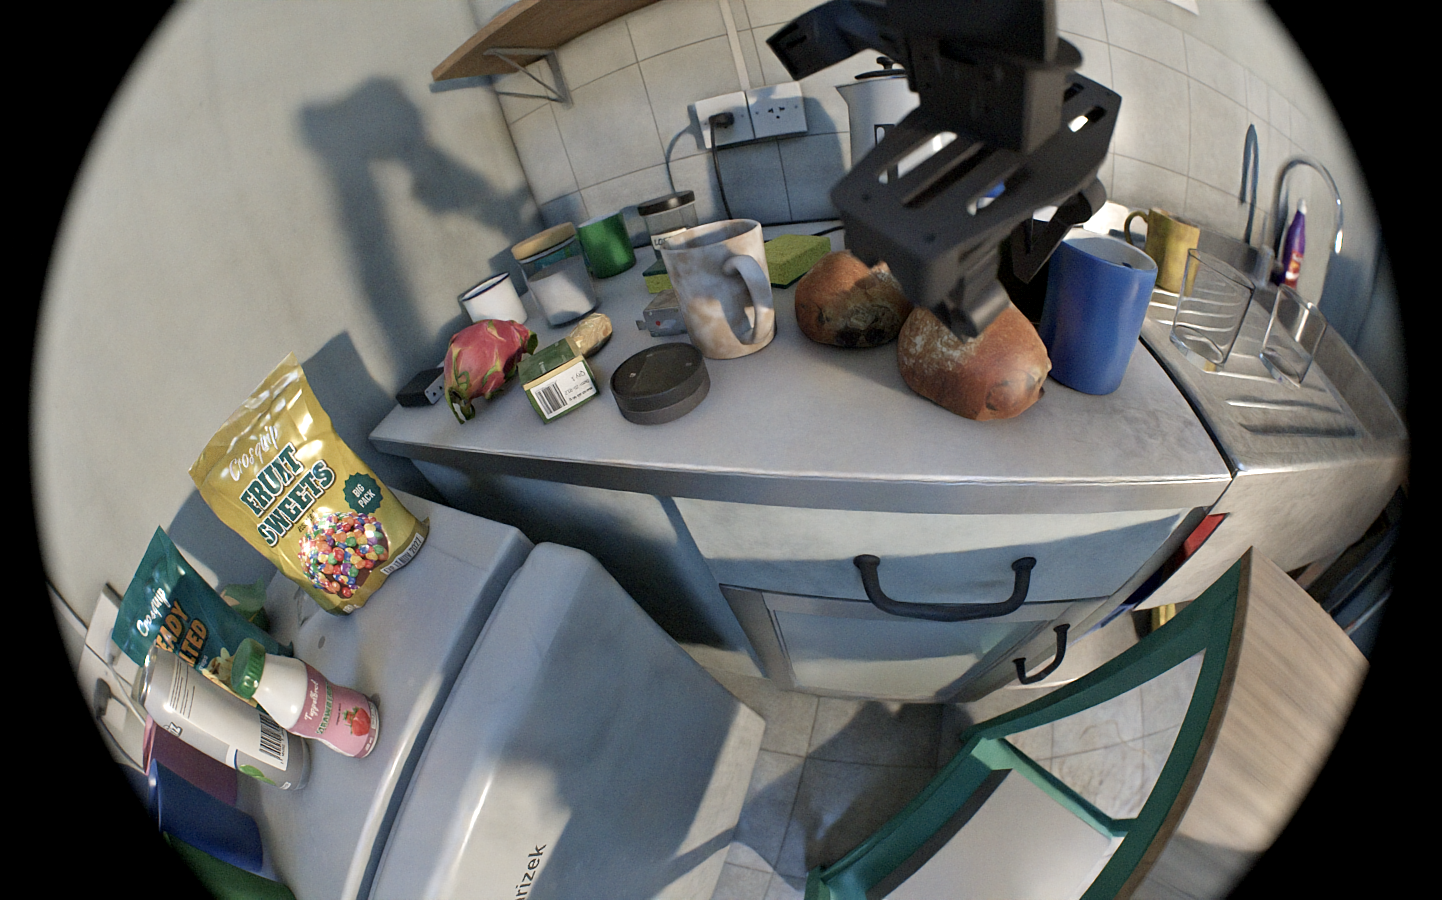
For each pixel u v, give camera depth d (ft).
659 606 1.800
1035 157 0.251
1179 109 0.580
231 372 0.709
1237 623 0.224
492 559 0.705
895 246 0.303
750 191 1.969
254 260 0.726
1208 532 1.450
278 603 0.682
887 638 1.310
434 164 1.517
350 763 0.338
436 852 0.251
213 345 0.608
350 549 0.608
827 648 1.536
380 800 0.300
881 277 0.874
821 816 1.796
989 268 0.339
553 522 1.444
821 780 2.015
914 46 0.250
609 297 1.694
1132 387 0.597
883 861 1.189
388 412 1.513
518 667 0.529
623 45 1.463
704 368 0.910
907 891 0.859
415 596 0.656
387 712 0.441
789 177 1.855
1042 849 0.722
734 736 1.605
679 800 1.000
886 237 0.305
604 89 1.675
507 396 1.205
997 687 1.688
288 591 0.720
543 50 1.424
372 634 0.584
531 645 0.560
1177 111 0.598
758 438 0.783
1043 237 0.451
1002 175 0.265
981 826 1.010
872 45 0.292
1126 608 1.103
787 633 1.496
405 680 0.498
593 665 0.669
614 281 1.881
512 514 1.549
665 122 1.777
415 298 1.605
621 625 0.770
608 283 1.883
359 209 1.178
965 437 0.651
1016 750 1.453
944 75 0.256
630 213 2.233
